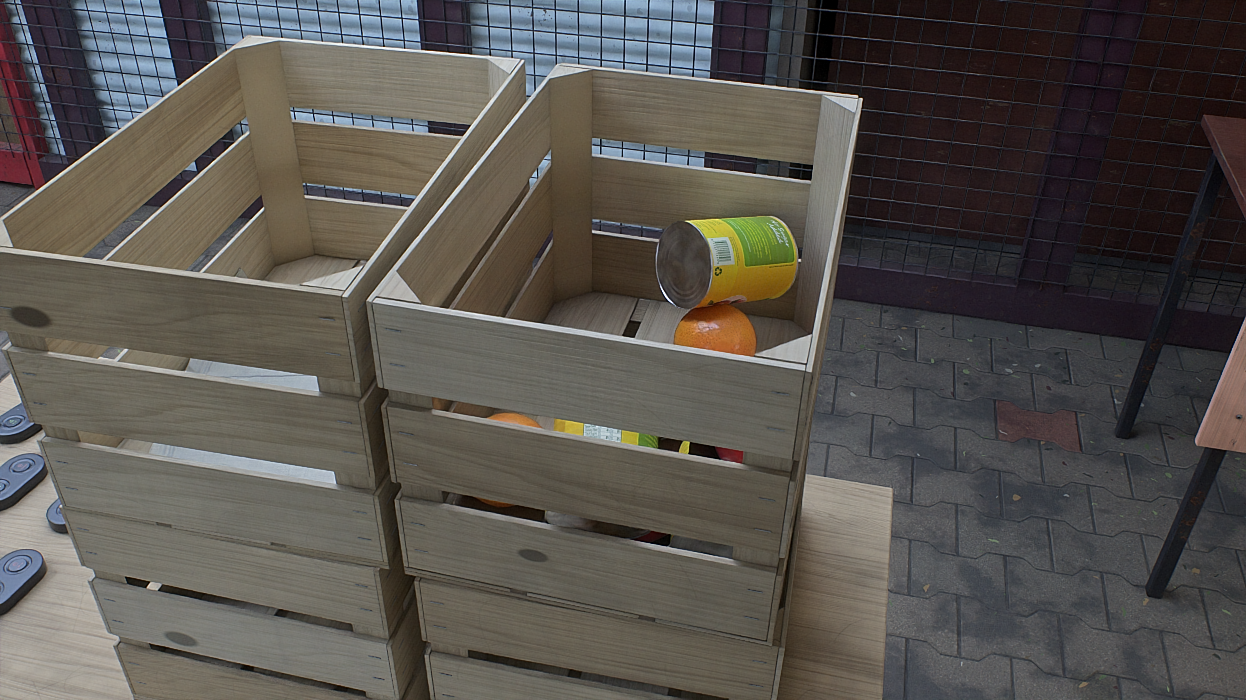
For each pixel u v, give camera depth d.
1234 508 2.498
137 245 0.900
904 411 2.772
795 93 0.939
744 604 0.739
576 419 0.682
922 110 3.270
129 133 0.869
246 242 1.075
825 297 0.681
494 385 0.683
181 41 3.199
